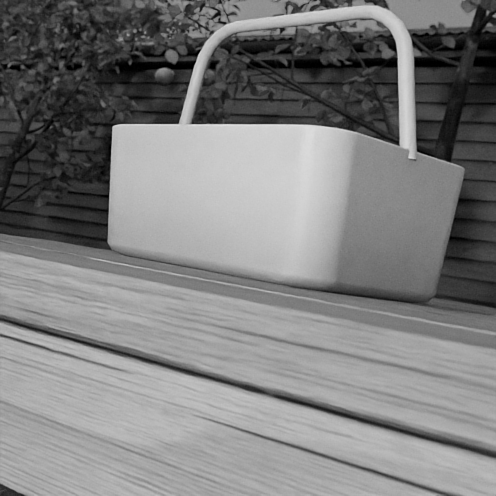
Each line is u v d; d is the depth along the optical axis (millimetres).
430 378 196
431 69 5802
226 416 278
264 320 226
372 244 413
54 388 328
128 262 381
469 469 229
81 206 7623
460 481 229
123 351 310
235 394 277
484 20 3471
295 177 401
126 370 307
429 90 5780
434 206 443
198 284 281
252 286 327
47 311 276
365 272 412
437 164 441
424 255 441
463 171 458
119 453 303
